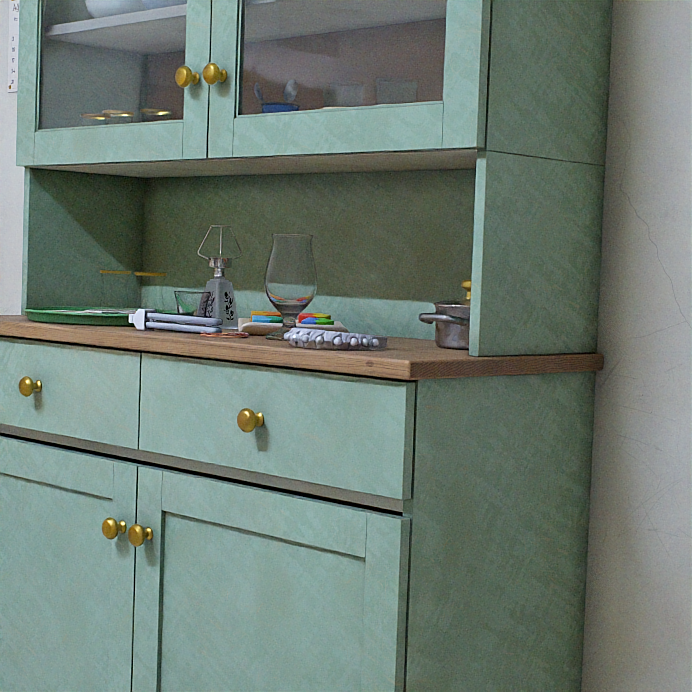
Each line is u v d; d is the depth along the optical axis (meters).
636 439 2.048
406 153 1.980
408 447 1.806
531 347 1.975
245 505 2.013
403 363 1.778
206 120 2.244
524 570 1.998
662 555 2.021
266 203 2.573
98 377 2.254
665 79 2.006
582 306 2.057
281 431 1.958
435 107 1.912
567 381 2.042
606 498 2.086
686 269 1.987
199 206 2.705
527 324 1.965
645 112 2.029
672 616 2.011
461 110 1.880
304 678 1.946
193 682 2.113
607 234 2.077
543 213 1.975
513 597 1.983
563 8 1.977
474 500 1.906
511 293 1.935
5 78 3.189
